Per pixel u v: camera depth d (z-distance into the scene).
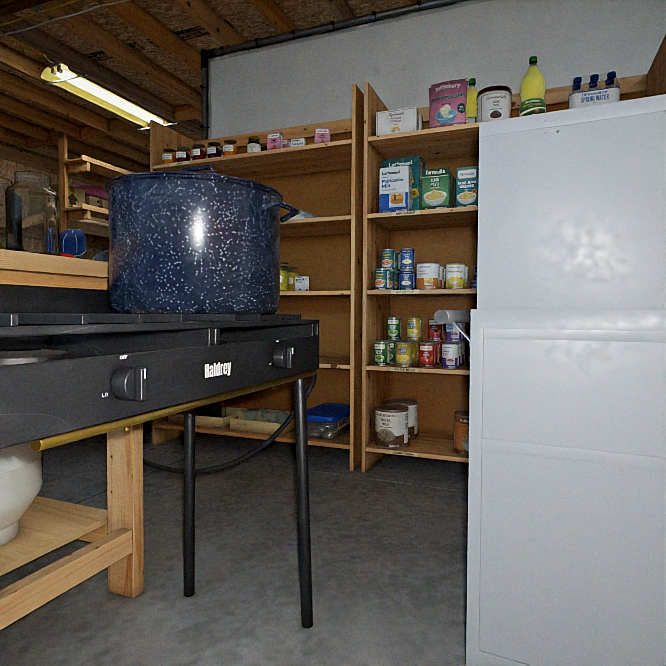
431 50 2.679
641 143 0.802
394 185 2.288
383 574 1.424
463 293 2.152
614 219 0.821
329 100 2.908
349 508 1.905
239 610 1.248
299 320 1.085
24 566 1.459
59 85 4.117
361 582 1.381
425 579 1.399
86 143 5.930
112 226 0.946
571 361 0.853
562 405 0.861
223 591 1.333
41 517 1.320
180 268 0.888
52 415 0.531
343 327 2.774
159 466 1.357
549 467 0.872
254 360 0.912
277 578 1.400
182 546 1.588
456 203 2.188
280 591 1.335
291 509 1.892
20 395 0.498
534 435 0.881
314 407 2.667
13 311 0.869
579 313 0.842
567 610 0.865
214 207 0.900
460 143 2.313
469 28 2.604
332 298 2.794
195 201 0.889
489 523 0.918
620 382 0.822
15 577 1.398
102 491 2.071
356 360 2.371
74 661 1.063
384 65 2.777
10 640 1.130
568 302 0.853
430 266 2.216
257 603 1.279
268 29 3.525
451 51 2.643
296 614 1.233
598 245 0.831
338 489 2.109
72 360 0.554
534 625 0.889
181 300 0.890
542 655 0.885
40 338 0.918
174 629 1.172
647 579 0.813
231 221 0.917
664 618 0.804
